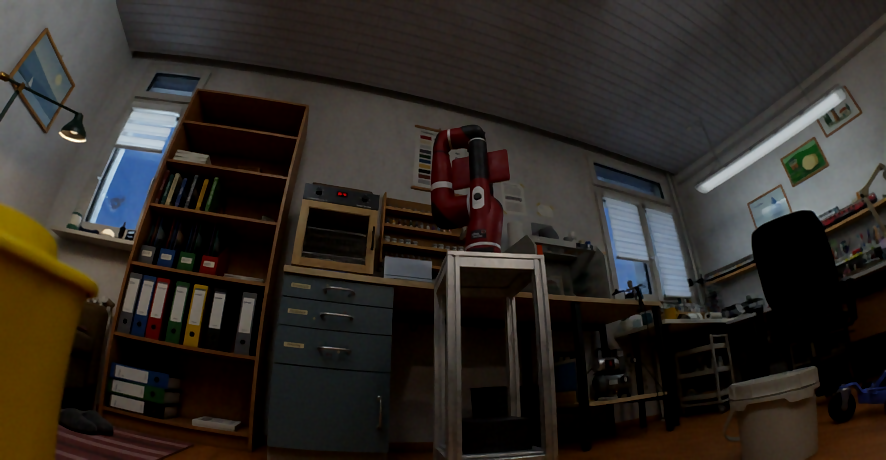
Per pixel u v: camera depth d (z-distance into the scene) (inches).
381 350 62.05
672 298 126.31
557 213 123.35
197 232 72.88
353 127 109.99
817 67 88.64
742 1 75.52
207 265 69.00
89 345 51.59
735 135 126.80
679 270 132.67
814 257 56.54
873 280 67.55
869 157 74.58
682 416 100.62
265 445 66.78
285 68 105.80
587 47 99.15
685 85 108.27
